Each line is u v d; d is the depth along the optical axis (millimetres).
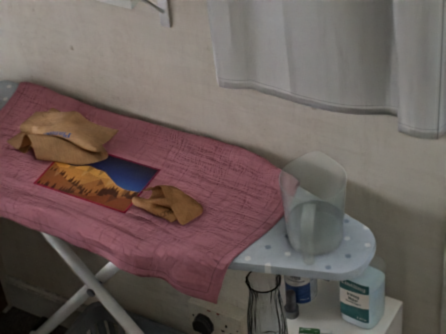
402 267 2337
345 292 2258
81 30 2373
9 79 2604
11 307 3243
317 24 1950
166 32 2249
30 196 2262
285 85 2090
